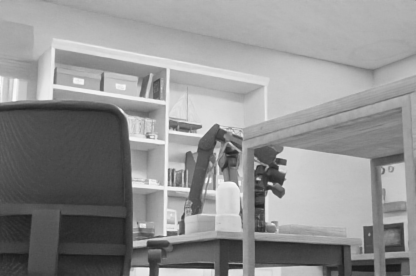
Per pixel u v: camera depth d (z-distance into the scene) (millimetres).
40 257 1823
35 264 1818
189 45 5299
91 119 1931
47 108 1915
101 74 4664
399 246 4810
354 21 5091
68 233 1917
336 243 2539
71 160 1913
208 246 2411
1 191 1929
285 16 5009
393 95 1467
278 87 5648
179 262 2580
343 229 2612
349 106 1572
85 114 1927
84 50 4521
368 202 5904
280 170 2787
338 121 1596
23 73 4586
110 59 4640
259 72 5580
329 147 1983
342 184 5799
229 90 5336
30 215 1914
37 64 4680
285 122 1756
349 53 5776
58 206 1879
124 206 1948
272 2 4767
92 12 4948
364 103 1535
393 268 5594
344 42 5522
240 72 5075
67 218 1913
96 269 1914
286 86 5690
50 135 1914
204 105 5240
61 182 1907
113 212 1916
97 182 1924
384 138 1860
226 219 2388
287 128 1755
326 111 1634
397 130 1766
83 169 1916
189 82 5139
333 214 5696
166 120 4739
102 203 1928
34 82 4647
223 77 5025
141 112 4970
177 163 5040
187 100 5012
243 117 5396
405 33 5319
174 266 3192
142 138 4630
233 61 5474
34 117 1920
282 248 2464
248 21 5107
